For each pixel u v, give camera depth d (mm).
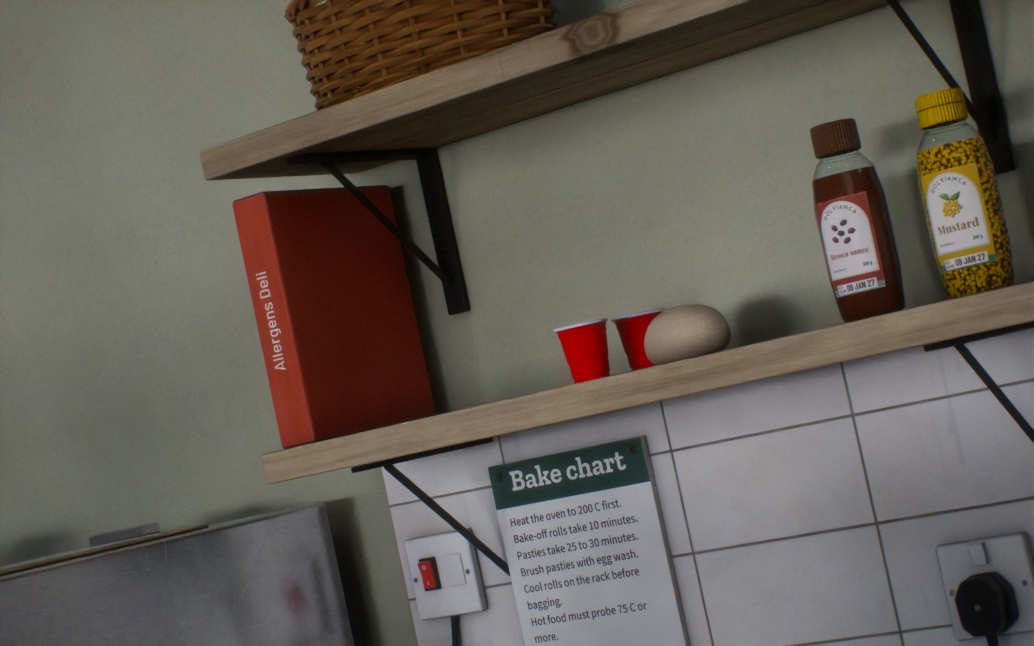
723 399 2091
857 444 2013
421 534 2314
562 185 2189
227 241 2453
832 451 2028
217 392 2480
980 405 1941
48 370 2635
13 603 1971
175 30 2473
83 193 2577
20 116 2628
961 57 1936
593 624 2186
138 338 2544
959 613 1922
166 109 2490
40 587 1999
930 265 1968
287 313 2113
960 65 1937
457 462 2279
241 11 2414
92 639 2036
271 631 2227
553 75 1957
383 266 2246
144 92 2508
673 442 2126
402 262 2273
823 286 2031
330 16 2210
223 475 2485
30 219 2632
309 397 2111
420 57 2025
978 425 1943
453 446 2197
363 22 2047
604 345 2016
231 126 2436
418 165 2279
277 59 2390
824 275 2030
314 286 2151
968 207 1783
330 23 2085
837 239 1852
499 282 2243
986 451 1941
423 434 2017
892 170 1982
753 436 2075
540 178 2203
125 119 2529
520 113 2152
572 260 2189
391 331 2235
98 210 2565
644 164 2132
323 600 2298
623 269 2155
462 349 2277
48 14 2587
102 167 2556
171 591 2128
